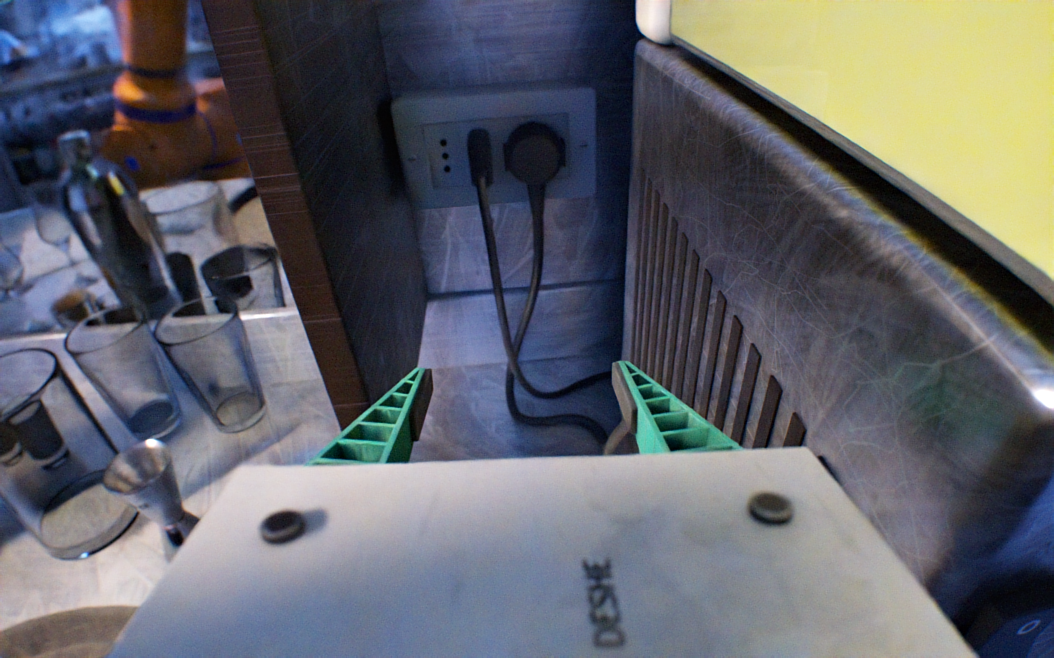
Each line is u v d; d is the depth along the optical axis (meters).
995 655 0.107
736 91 0.200
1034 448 0.079
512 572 0.071
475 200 0.426
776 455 0.093
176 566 0.071
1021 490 0.083
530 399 0.519
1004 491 0.085
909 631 0.059
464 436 0.487
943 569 0.100
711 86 0.211
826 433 0.140
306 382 0.557
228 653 0.059
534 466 0.092
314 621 0.064
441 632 0.062
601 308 0.532
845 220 0.125
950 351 0.094
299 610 0.065
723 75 0.221
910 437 0.107
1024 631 0.103
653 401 0.156
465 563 0.072
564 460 0.094
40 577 0.385
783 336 0.160
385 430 0.146
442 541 0.076
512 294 0.517
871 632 0.059
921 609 0.062
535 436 0.482
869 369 0.120
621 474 0.090
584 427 0.488
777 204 0.157
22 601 0.367
